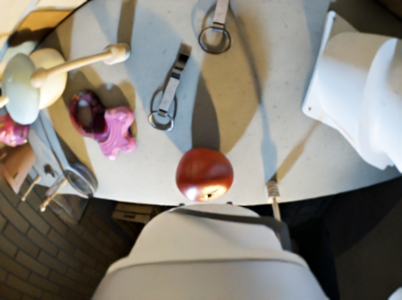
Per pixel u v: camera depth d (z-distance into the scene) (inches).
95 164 9.61
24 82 2.91
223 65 5.33
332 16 2.68
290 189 8.78
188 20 4.35
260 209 53.89
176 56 5.30
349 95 2.92
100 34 4.63
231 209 2.88
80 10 3.64
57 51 4.48
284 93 5.56
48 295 11.97
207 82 5.84
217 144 7.52
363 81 2.15
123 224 42.02
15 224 12.00
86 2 3.60
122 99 6.61
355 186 8.00
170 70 5.68
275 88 5.52
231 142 7.35
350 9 2.07
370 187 26.03
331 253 40.22
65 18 3.93
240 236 2.06
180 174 6.34
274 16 3.70
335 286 28.22
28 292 7.93
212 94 6.11
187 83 5.95
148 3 3.88
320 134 6.29
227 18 4.14
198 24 4.42
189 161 6.22
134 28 4.58
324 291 33.35
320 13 2.93
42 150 9.97
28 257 12.19
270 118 6.35
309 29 3.59
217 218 2.01
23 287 7.55
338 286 26.39
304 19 3.39
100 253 33.53
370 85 2.03
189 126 7.13
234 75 5.51
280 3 3.26
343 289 22.83
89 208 33.80
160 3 3.90
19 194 14.48
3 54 2.21
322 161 7.20
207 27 4.21
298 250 73.79
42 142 9.30
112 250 39.15
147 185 10.01
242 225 2.37
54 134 8.50
